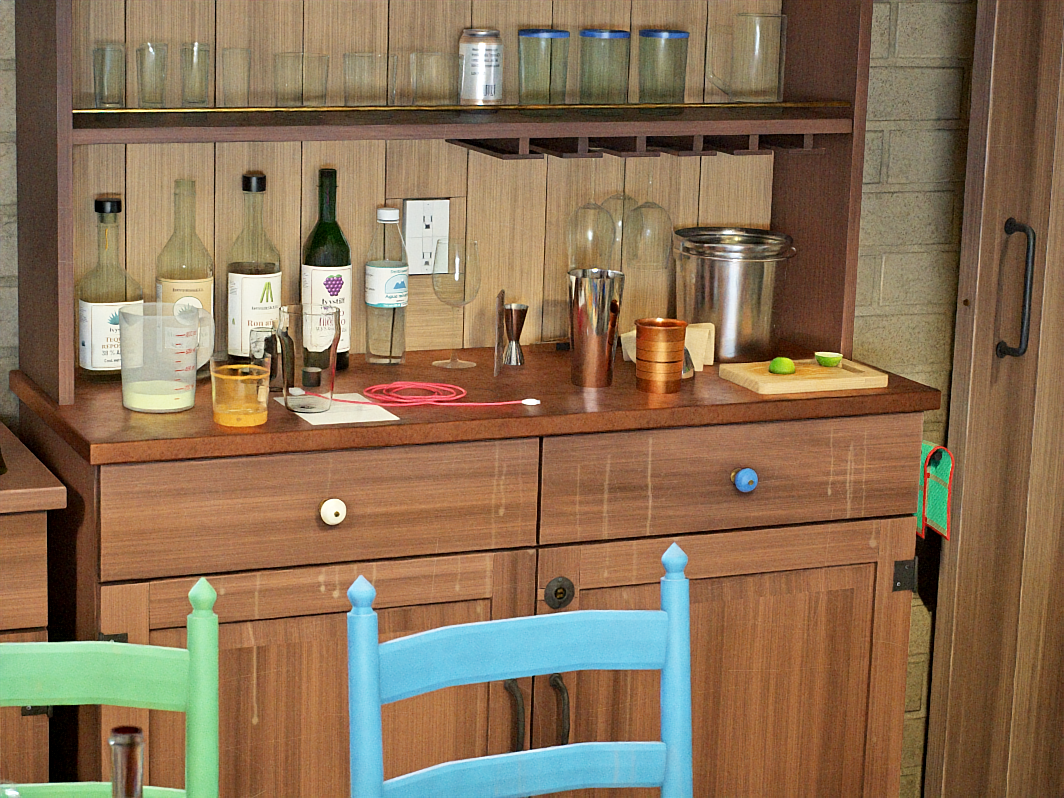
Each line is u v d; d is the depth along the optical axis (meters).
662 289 4.069
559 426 3.502
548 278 3.983
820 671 3.785
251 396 3.550
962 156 4.267
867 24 3.840
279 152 3.763
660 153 3.756
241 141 3.487
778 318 3.927
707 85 4.026
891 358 4.293
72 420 3.365
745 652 3.724
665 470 3.605
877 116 4.182
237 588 3.378
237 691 3.410
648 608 3.642
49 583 3.573
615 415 3.534
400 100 3.823
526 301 3.976
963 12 4.209
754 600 3.712
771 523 3.695
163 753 3.390
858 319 4.250
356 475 3.414
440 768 2.582
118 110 3.415
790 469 3.689
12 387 3.660
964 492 4.037
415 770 3.544
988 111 3.909
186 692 2.489
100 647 2.486
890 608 3.811
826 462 3.712
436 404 3.531
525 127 3.654
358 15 3.768
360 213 3.834
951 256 4.299
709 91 4.030
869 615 3.808
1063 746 4.342
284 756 3.458
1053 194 4.049
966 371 4.002
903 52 4.177
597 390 3.666
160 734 3.383
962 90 4.240
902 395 3.719
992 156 3.932
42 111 3.449
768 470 3.674
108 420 3.372
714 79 4.029
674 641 2.665
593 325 3.653
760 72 4.059
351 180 3.817
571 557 3.573
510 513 3.519
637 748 2.673
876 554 3.781
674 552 2.662
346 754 3.495
